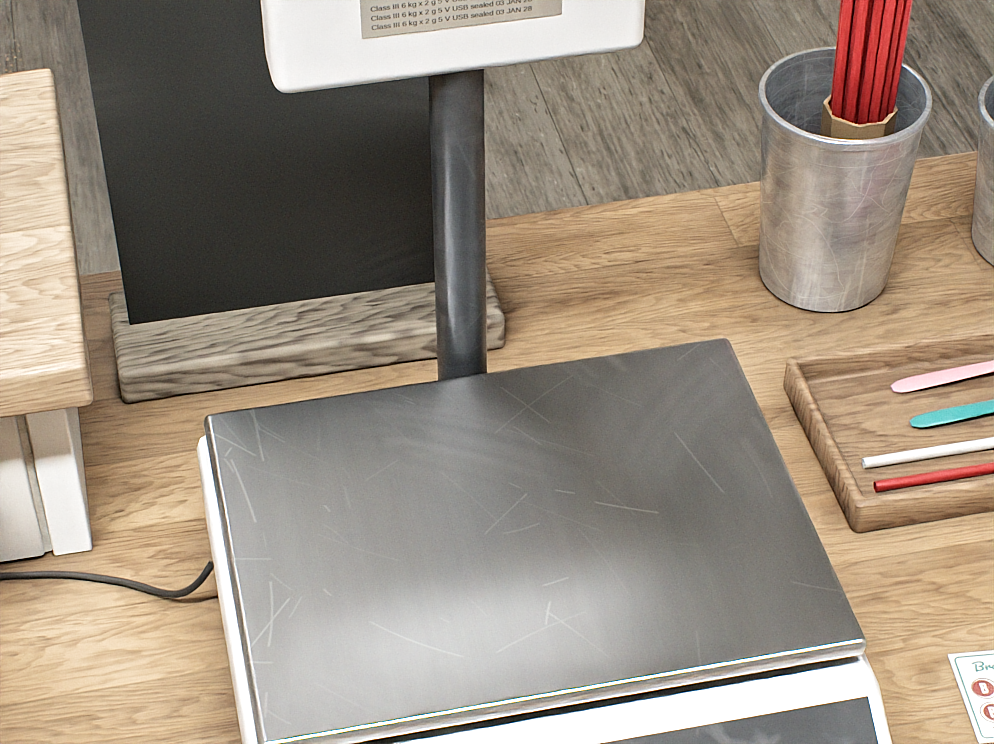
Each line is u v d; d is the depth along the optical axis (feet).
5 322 3.341
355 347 3.948
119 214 3.752
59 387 3.286
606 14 3.116
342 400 3.459
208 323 3.974
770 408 3.905
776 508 3.271
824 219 3.933
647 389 3.474
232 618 3.194
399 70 3.103
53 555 3.643
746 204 4.364
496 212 9.300
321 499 3.291
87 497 3.746
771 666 3.059
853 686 3.088
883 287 4.139
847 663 3.118
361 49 3.066
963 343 3.951
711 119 9.810
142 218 3.772
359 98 3.666
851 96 3.864
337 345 3.936
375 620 3.106
